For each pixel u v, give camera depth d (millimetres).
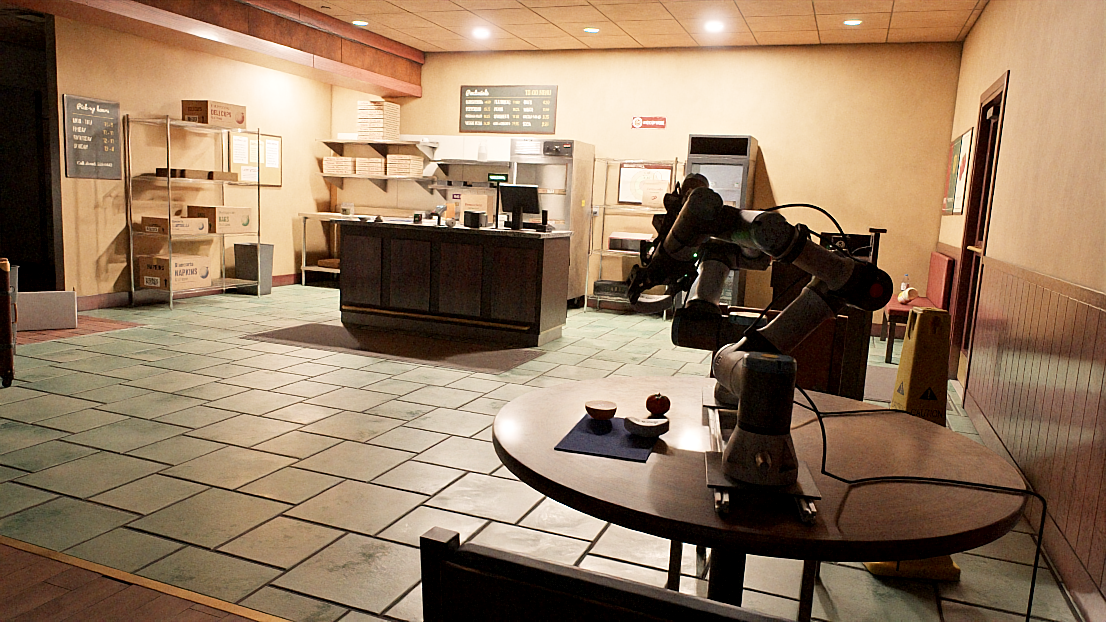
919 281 7773
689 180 1746
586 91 8784
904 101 7634
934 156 7595
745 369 1307
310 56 7573
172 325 6569
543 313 6490
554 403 1836
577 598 673
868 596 2529
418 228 6605
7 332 4385
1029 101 4139
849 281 1308
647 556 2731
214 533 2732
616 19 7241
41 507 2871
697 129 8388
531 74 8998
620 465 1427
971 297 5799
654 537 2890
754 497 1304
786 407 1291
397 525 2877
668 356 6361
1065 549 2706
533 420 1686
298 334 6435
